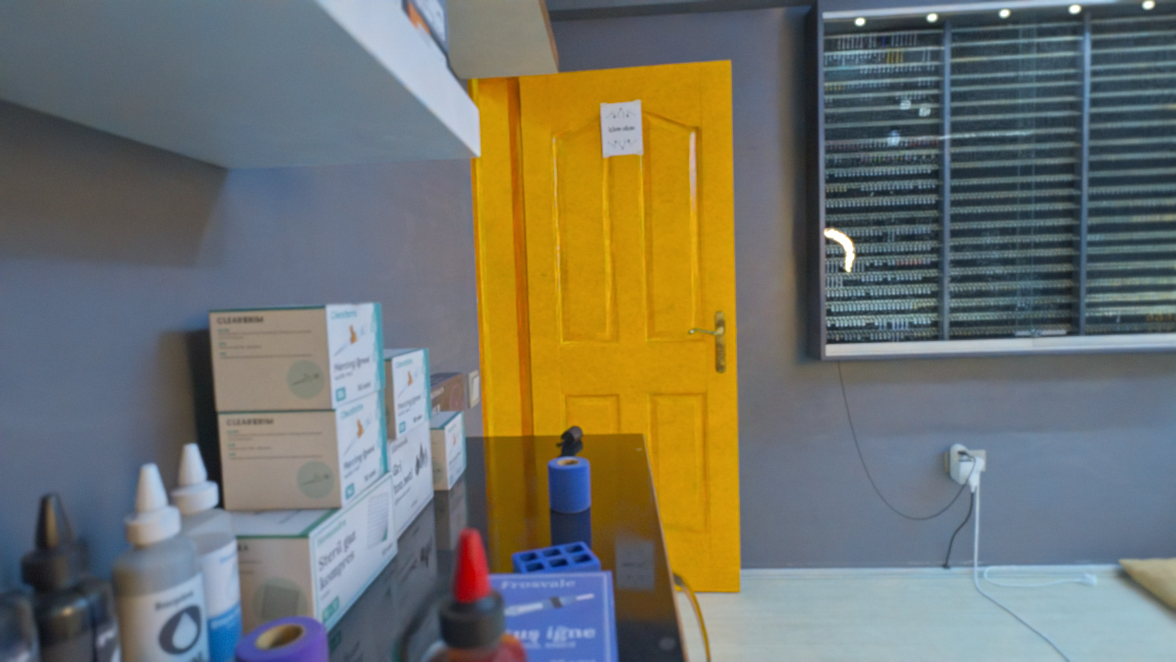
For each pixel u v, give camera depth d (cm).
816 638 201.9
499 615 22.9
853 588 233.8
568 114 227.1
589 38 234.6
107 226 41.8
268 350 46.2
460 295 135.8
